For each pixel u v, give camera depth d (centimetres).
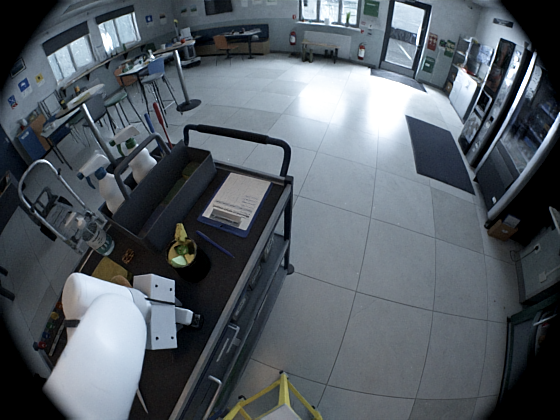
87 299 18.4
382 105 302.9
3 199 90.6
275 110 283.2
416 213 171.4
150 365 34.9
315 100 303.7
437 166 210.8
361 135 244.4
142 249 54.2
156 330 29.0
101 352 10.8
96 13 252.6
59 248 150.1
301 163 212.3
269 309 108.9
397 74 435.3
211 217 60.3
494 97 148.2
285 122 261.9
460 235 153.8
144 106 336.3
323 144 231.8
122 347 13.1
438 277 132.9
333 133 245.8
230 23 475.6
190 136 251.7
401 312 120.9
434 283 130.4
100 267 47.8
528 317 67.2
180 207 57.3
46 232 139.2
